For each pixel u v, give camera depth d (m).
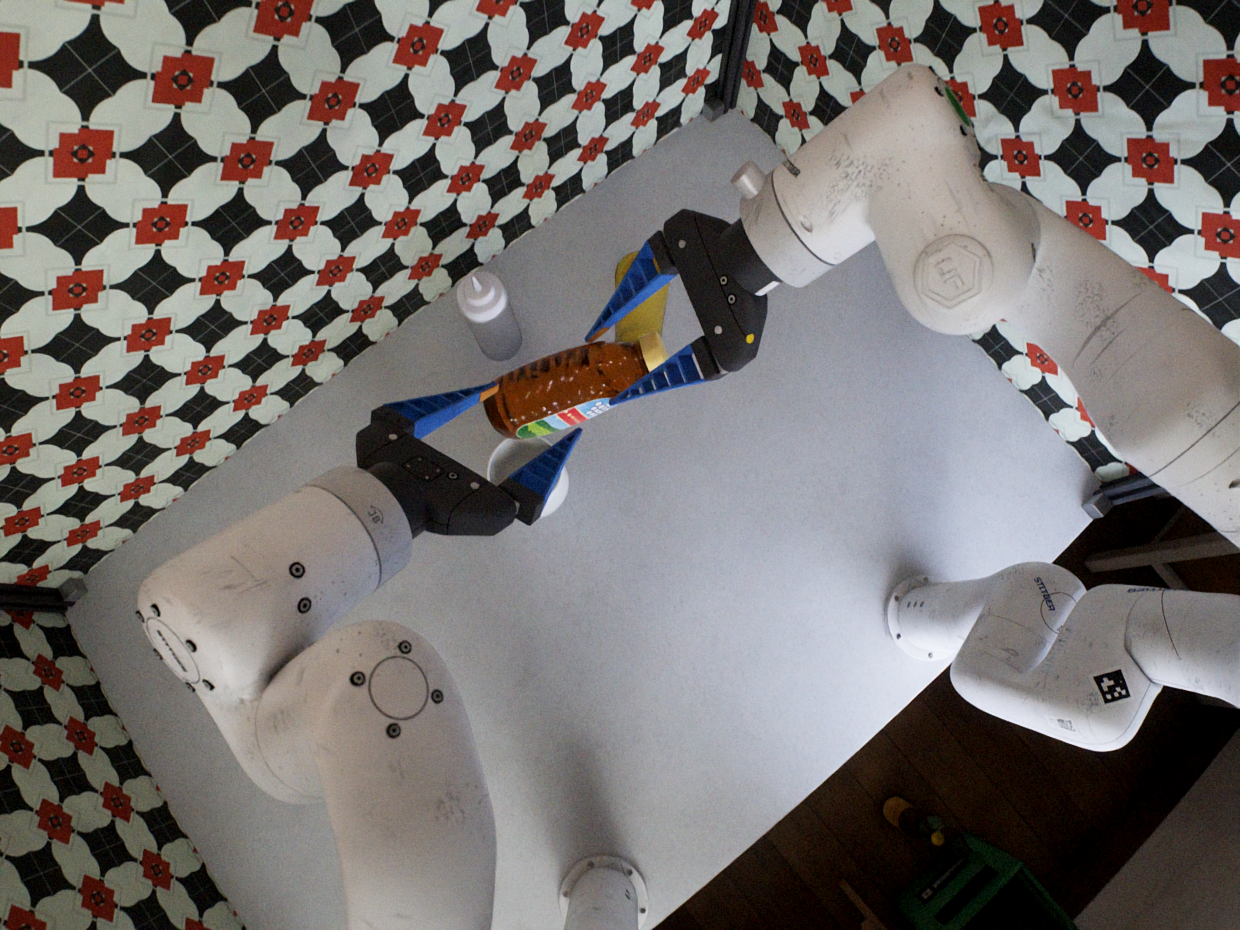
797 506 0.958
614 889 0.778
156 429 0.827
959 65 0.714
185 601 0.266
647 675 0.910
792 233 0.383
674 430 0.986
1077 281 0.382
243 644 0.277
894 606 0.913
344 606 0.336
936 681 1.660
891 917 1.534
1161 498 1.731
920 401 0.989
